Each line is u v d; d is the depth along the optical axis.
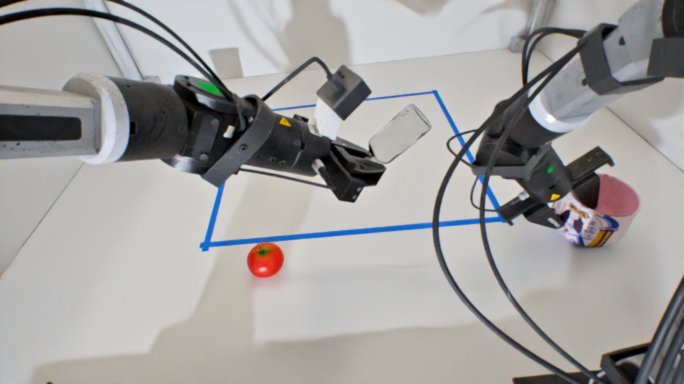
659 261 0.515
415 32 1.021
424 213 0.622
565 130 0.313
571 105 0.283
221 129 0.291
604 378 0.271
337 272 0.550
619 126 0.750
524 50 0.359
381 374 0.438
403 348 0.458
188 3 0.933
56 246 0.642
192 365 0.466
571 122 0.306
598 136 0.732
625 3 0.726
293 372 0.448
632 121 0.738
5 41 0.659
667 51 0.179
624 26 0.219
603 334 0.449
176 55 1.028
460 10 0.985
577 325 0.460
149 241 0.631
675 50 0.175
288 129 0.333
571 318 0.467
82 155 0.225
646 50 0.209
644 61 0.212
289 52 1.041
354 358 0.454
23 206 0.661
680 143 0.639
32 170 0.688
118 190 0.743
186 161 0.291
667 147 0.665
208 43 1.009
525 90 0.241
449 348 0.453
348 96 0.336
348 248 0.581
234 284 0.551
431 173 0.695
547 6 0.958
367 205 0.648
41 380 0.469
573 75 0.272
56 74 0.772
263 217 0.649
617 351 0.266
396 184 0.682
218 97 0.284
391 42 1.037
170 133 0.248
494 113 0.237
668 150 0.664
